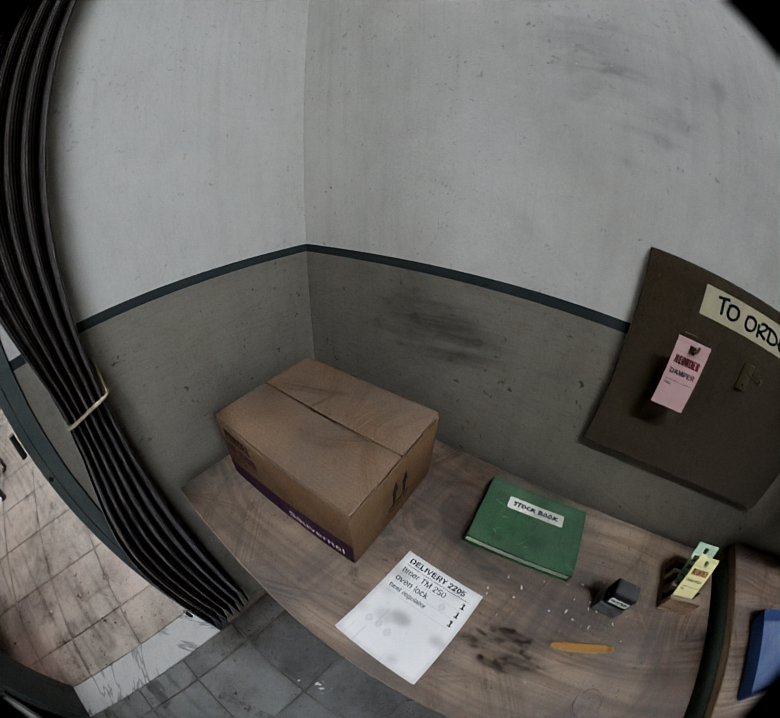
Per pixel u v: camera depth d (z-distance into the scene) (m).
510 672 0.282
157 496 0.501
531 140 0.351
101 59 0.172
